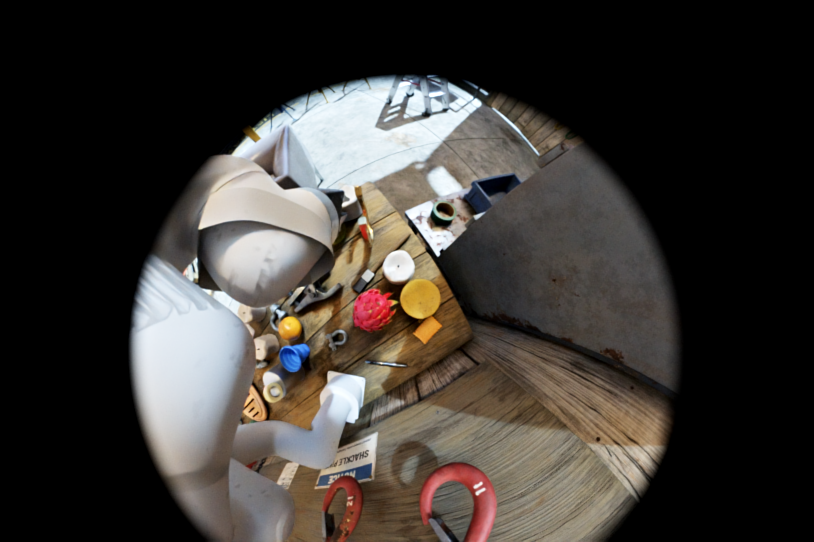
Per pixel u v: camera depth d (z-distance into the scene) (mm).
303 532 111
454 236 476
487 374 262
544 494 64
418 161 692
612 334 82
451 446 186
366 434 321
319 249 84
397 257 273
